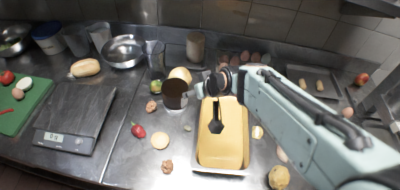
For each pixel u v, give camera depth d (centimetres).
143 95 70.5
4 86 65.5
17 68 74.9
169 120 64.6
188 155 57.4
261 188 52.2
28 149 52.5
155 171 53.4
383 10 39.2
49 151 53.2
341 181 8.5
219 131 37.8
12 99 61.9
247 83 23.5
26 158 50.6
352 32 75.0
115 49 82.1
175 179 52.4
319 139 11.0
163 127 62.8
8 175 117.3
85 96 62.7
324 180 10.3
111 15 83.8
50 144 52.5
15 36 85.8
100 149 55.8
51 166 50.4
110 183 49.8
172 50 87.6
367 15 53.1
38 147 53.5
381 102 61.2
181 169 54.4
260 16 77.2
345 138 10.1
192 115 66.6
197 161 55.1
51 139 53.0
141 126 59.5
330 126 10.8
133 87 72.6
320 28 76.8
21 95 60.5
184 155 57.3
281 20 77.1
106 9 81.4
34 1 78.5
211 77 34.8
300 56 88.0
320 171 10.8
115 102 67.5
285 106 15.2
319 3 68.2
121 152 56.0
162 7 79.0
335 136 10.4
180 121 64.7
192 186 51.6
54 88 69.3
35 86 66.9
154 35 88.8
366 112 71.6
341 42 80.1
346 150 9.1
